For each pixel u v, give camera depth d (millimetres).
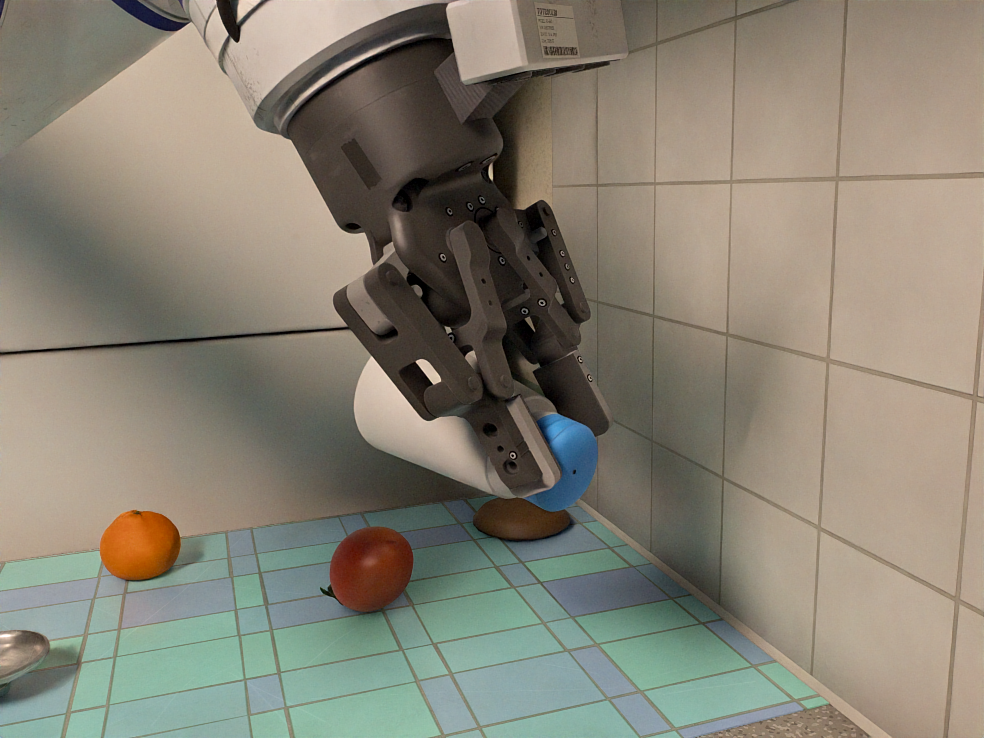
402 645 593
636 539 745
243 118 796
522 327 391
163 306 803
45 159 751
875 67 445
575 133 790
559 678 549
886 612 471
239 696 538
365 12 308
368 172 323
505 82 291
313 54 309
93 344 791
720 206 585
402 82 319
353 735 496
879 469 467
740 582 602
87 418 799
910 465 446
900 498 455
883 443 463
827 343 497
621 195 717
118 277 786
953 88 401
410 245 322
